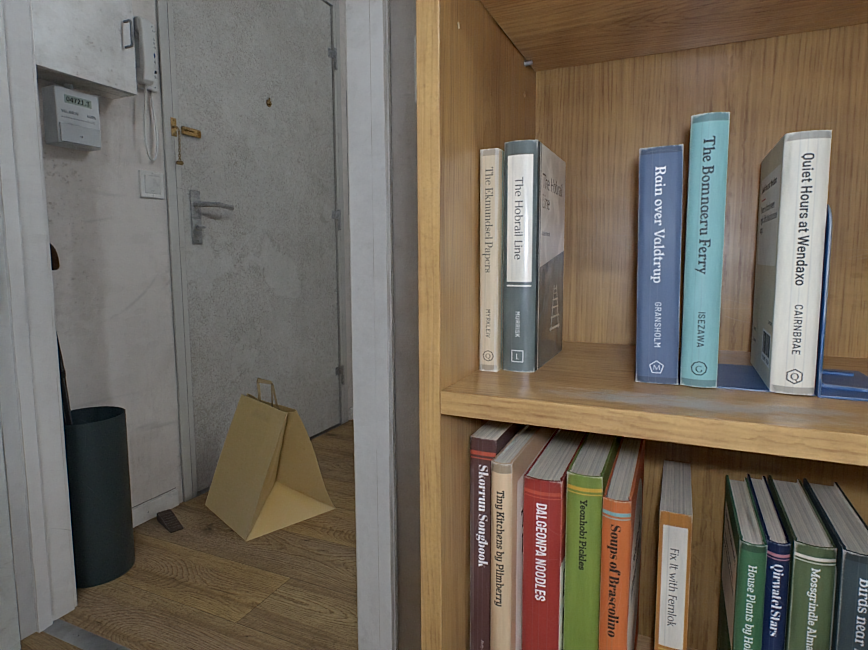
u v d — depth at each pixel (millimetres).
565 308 639
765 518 476
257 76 2193
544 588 460
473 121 448
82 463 1399
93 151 1596
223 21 2022
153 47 1737
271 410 1799
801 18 481
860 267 520
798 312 378
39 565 1253
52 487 1284
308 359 2567
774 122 537
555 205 522
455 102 411
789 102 531
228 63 2052
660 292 413
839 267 527
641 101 585
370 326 760
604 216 611
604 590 441
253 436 1822
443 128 393
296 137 2427
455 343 430
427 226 397
